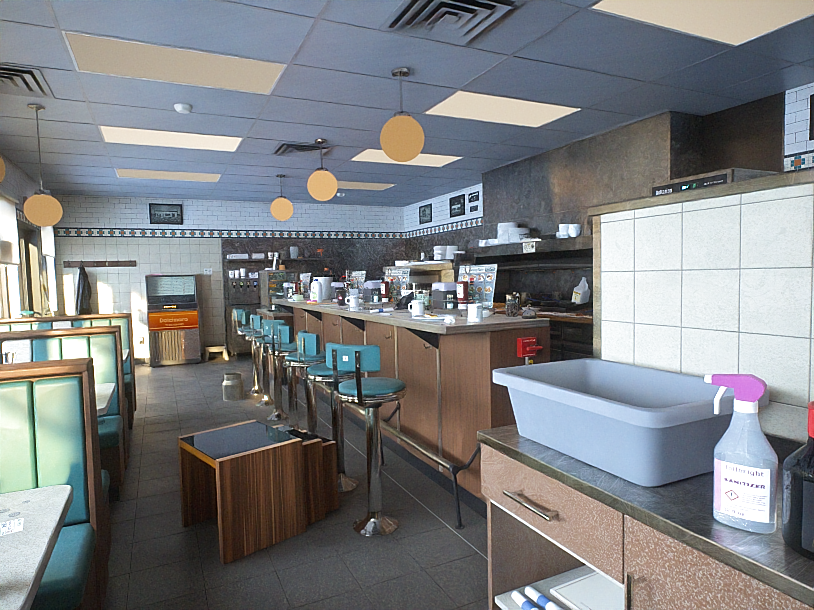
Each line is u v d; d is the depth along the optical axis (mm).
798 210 1141
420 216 9792
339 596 2191
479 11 2715
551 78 3714
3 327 4609
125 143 5145
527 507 1216
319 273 9322
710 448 1106
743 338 1262
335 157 5991
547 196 5977
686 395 1295
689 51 3311
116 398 3470
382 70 3491
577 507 1129
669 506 973
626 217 1558
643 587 981
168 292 8535
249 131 4835
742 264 1256
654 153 4681
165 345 8167
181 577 2361
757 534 863
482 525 2776
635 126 4851
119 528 2848
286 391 6192
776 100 4156
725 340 1303
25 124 4466
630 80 3792
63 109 4109
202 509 2893
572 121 4795
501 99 4140
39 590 1527
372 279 10224
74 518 1904
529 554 1540
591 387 1558
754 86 3986
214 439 2761
